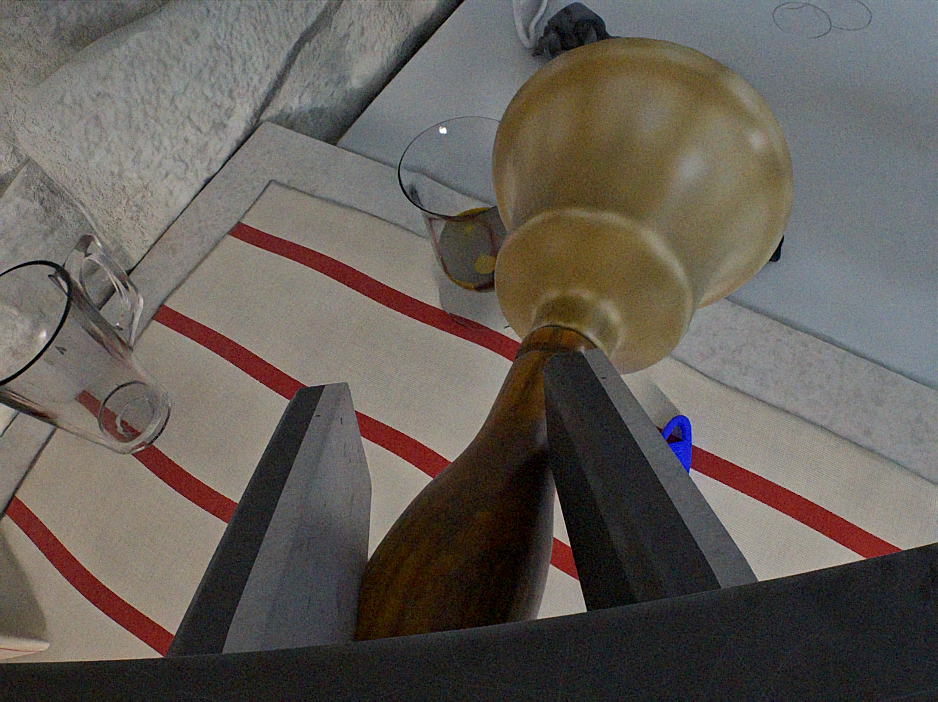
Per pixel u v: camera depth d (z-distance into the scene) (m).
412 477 0.367
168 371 0.422
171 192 0.475
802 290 0.442
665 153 0.135
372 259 0.440
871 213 0.462
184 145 0.466
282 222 0.467
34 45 0.336
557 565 0.334
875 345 0.416
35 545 0.377
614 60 0.144
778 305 0.439
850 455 0.337
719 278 0.156
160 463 0.392
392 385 0.395
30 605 0.359
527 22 0.610
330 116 0.597
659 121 0.139
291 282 0.441
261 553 0.056
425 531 0.085
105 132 0.404
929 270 0.435
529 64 0.581
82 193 0.408
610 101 0.143
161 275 0.462
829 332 0.425
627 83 0.143
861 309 0.429
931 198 0.461
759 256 0.162
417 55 0.608
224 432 0.396
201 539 0.366
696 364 0.375
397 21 0.618
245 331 0.428
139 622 0.348
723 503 0.336
